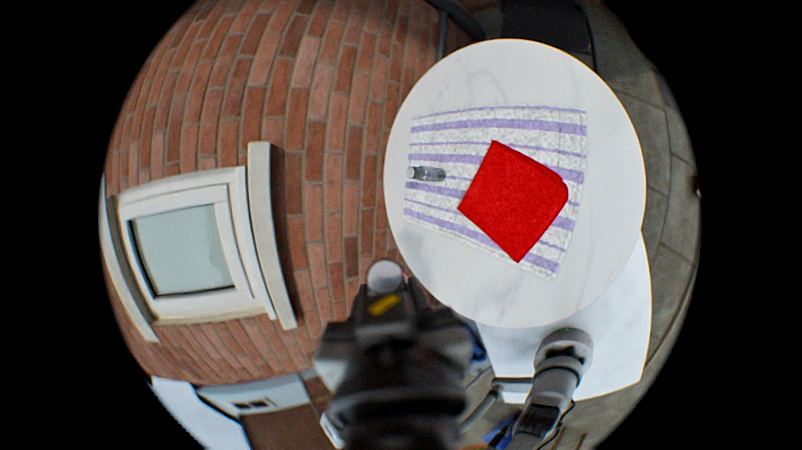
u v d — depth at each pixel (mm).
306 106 476
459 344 68
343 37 432
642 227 309
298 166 532
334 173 620
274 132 444
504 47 225
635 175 106
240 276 513
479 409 217
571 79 153
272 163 473
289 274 610
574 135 185
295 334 684
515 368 318
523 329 317
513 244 298
